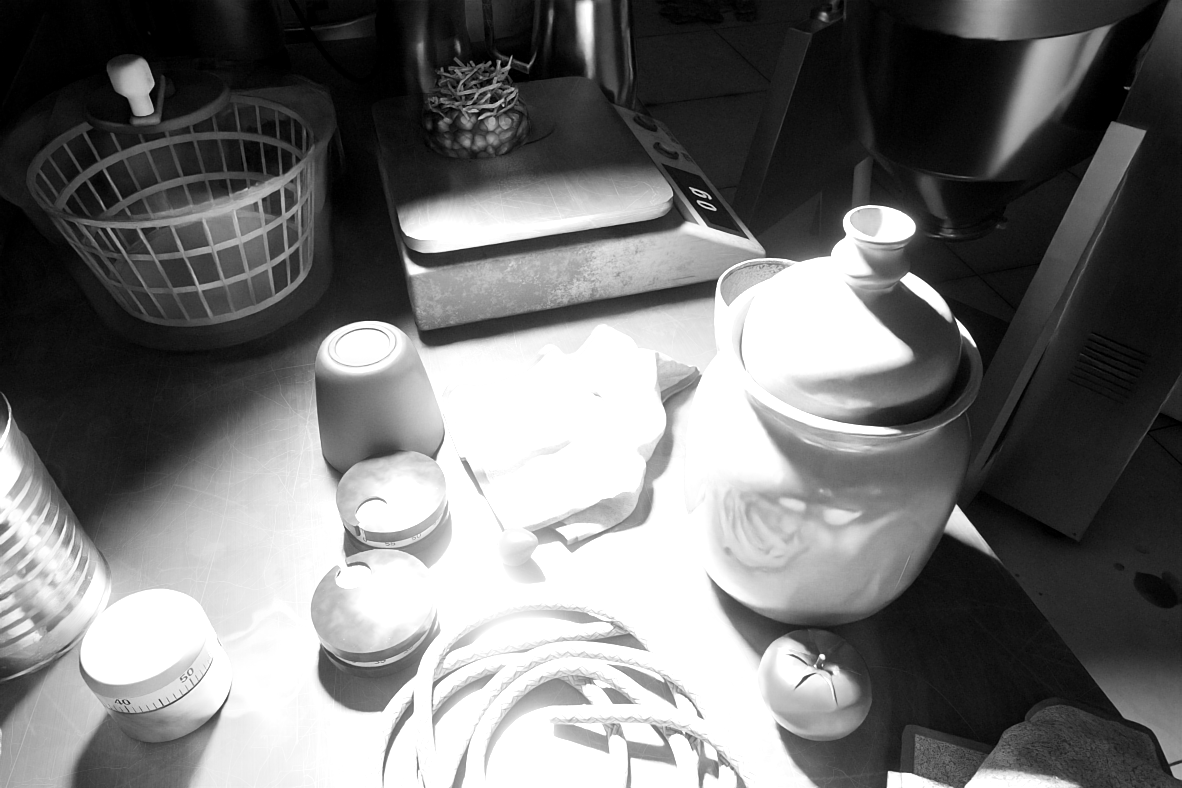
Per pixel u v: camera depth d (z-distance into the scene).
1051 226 2.442
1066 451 1.502
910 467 0.418
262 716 0.476
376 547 0.549
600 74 0.926
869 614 0.488
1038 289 1.294
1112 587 1.555
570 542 0.557
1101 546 1.622
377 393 0.564
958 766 0.453
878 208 0.404
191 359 0.697
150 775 0.453
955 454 0.433
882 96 1.315
